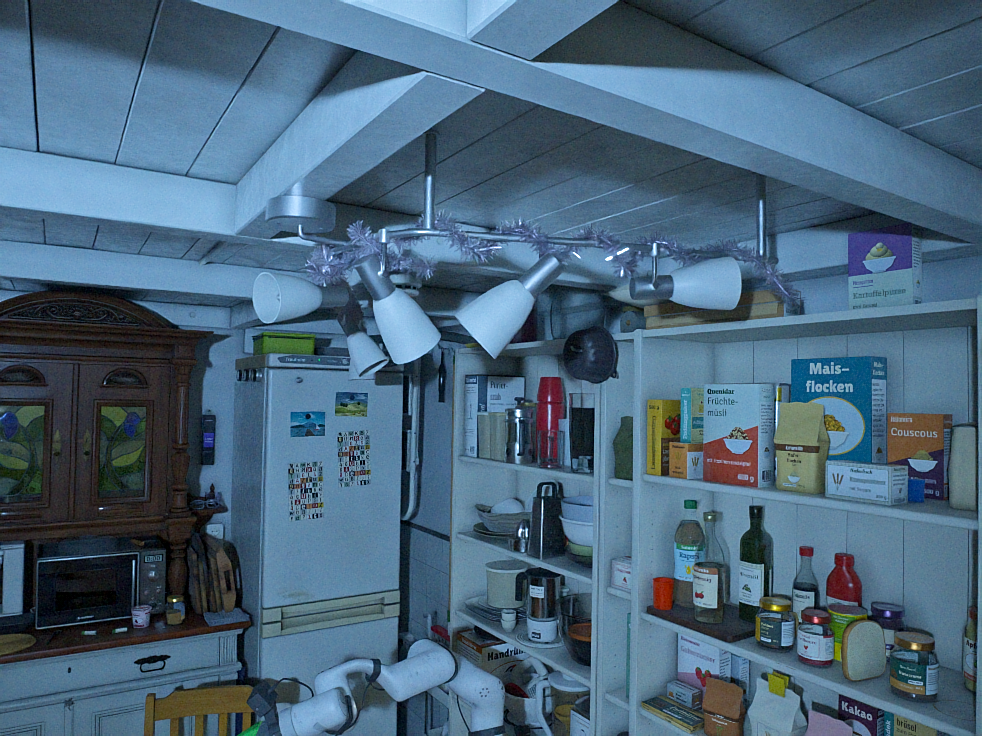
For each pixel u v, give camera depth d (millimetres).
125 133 1069
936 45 758
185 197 1273
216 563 2774
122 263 1989
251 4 529
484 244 1079
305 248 1434
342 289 1331
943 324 1332
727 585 1827
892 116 952
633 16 692
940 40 747
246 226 1249
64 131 1062
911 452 1374
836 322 1337
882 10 689
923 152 1026
